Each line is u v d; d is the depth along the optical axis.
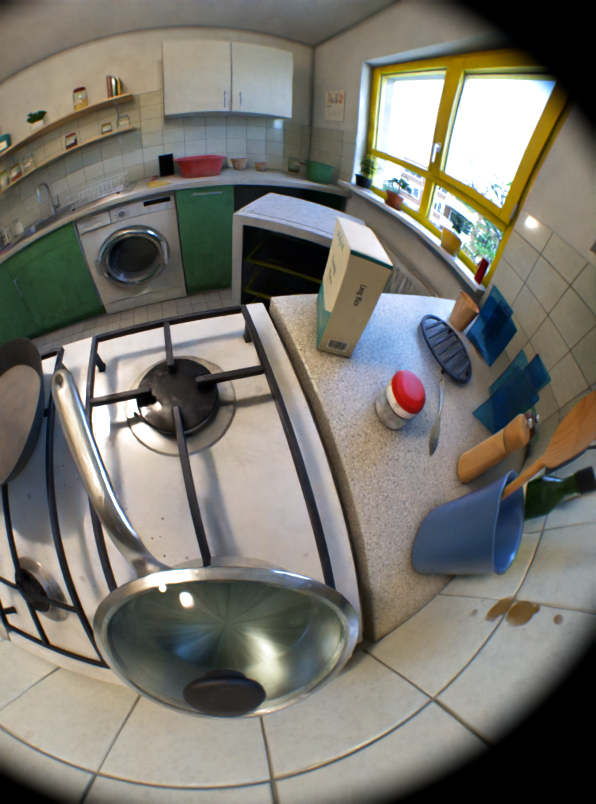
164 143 0.986
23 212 0.961
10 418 0.248
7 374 0.288
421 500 0.224
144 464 0.275
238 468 0.274
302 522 0.238
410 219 0.699
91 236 1.103
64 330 1.638
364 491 0.244
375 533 0.213
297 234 0.704
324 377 0.326
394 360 0.343
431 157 0.292
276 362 0.347
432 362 0.344
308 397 0.344
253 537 0.232
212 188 1.037
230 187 1.047
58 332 1.633
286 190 1.542
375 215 0.972
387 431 0.282
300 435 0.293
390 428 0.284
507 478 0.086
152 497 0.255
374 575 0.180
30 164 0.556
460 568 0.080
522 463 0.178
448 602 0.078
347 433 0.284
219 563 0.142
